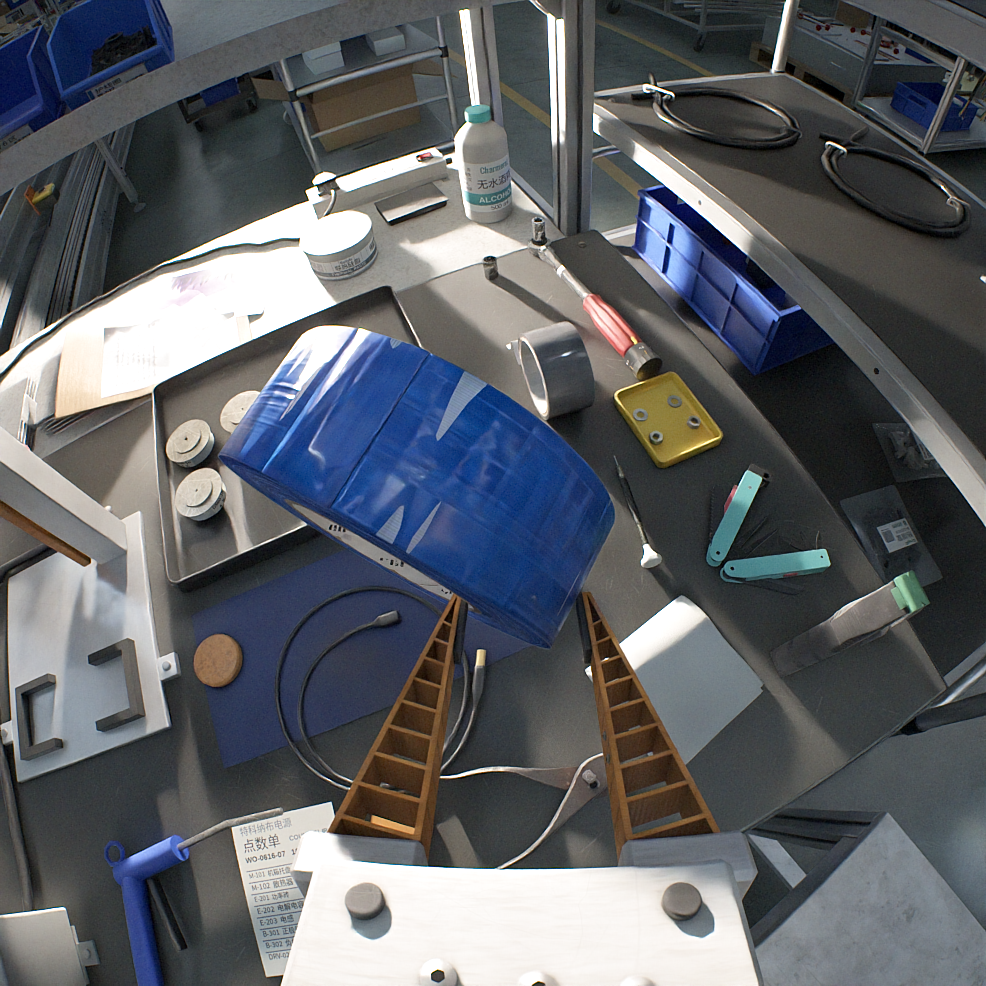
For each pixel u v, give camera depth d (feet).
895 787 3.234
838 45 7.155
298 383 0.503
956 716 1.755
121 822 1.396
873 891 1.450
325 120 6.304
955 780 3.167
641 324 2.097
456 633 0.573
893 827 1.539
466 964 0.207
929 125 6.373
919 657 1.416
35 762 1.466
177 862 1.296
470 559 0.467
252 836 1.369
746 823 1.284
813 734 1.366
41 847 1.354
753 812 1.294
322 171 6.145
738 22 10.397
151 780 1.457
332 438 0.462
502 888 0.244
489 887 0.244
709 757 1.377
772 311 2.521
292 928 1.246
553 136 2.031
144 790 1.442
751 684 1.442
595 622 0.577
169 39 1.315
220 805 1.416
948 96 5.394
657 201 3.005
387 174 2.627
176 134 9.499
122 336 2.316
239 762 1.465
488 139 2.102
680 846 0.318
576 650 1.552
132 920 1.191
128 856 1.346
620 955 0.207
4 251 3.787
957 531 2.398
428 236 2.485
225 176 7.981
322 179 2.538
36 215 4.484
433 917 0.229
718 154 2.245
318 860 0.317
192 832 1.381
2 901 1.259
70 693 1.575
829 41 7.274
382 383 0.473
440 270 2.351
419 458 0.459
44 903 1.265
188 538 1.827
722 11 8.498
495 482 0.477
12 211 4.005
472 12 2.094
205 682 1.552
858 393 2.838
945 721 1.827
